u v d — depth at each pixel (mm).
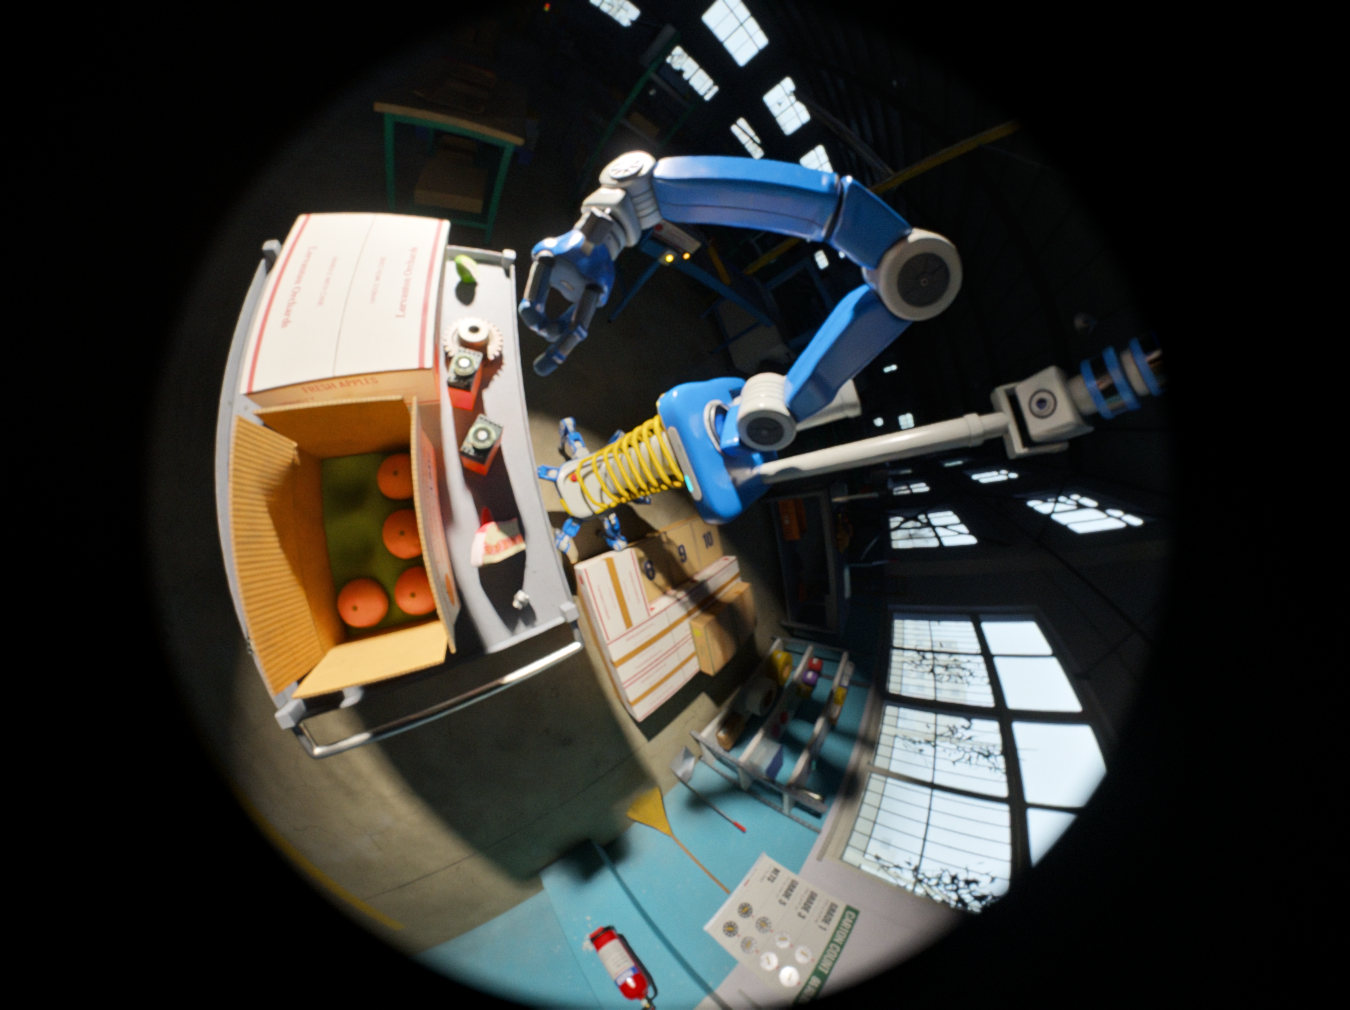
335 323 155
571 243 162
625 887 575
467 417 391
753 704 1874
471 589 362
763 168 122
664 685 1236
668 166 142
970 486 4847
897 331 189
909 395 18564
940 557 2792
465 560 364
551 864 655
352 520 229
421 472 241
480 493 398
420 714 235
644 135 922
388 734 186
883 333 201
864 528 5662
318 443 166
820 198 120
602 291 211
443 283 329
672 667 1294
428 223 224
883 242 127
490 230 946
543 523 472
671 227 1013
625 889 550
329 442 178
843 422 4263
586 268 185
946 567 2635
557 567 476
